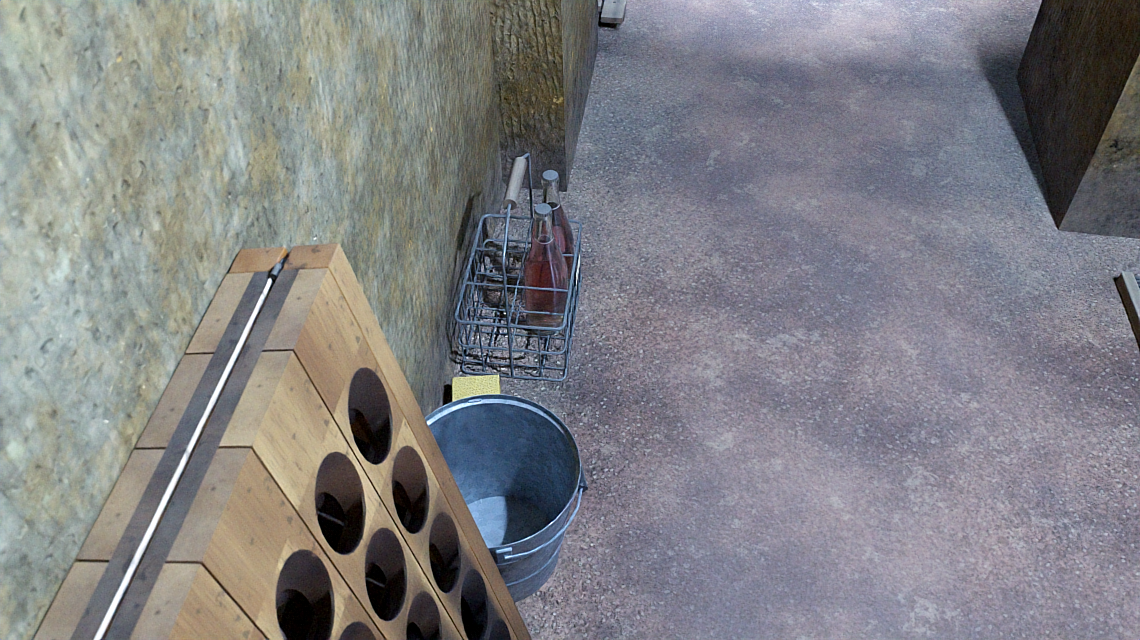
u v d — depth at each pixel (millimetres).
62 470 756
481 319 2112
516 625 1481
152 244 854
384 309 1540
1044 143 2416
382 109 1441
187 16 877
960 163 2441
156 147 845
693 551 1738
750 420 1926
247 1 985
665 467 1856
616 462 1865
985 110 2584
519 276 1980
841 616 1653
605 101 2632
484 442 1722
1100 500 1797
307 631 1016
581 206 2353
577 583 1699
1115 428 1903
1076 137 2219
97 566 771
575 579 1705
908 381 1986
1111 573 1700
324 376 948
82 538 790
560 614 1662
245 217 1027
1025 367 2006
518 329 2092
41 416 725
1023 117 2562
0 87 651
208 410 868
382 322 1535
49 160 708
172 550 767
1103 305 2117
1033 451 1871
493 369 2019
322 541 932
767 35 2835
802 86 2666
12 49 659
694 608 1666
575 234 2287
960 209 2327
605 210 2342
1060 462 1853
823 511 1789
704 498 1810
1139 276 2174
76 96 731
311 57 1159
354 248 1375
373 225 1448
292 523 882
